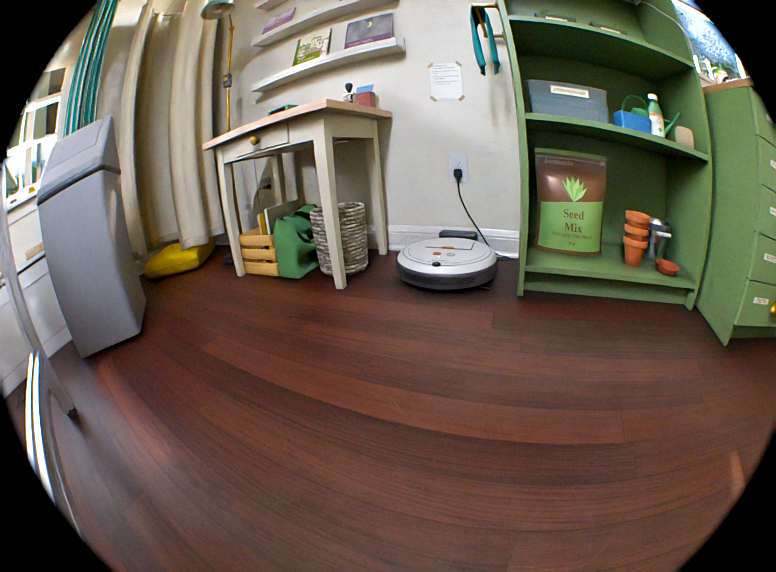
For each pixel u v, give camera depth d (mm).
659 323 593
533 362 574
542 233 901
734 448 135
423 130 1094
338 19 959
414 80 1011
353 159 1252
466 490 330
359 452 414
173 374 573
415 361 626
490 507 295
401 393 539
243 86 1278
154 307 944
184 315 872
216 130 1470
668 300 672
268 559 211
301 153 1330
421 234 1269
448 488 338
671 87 475
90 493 154
